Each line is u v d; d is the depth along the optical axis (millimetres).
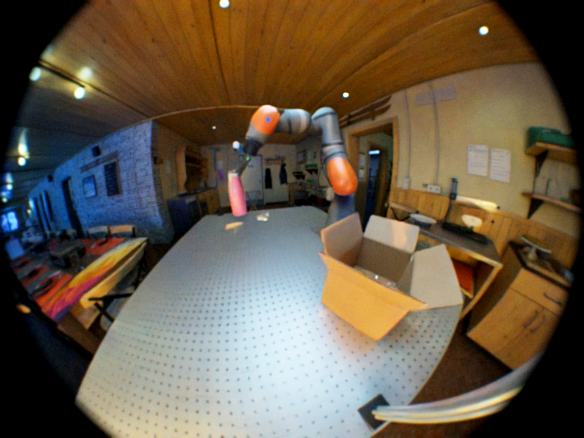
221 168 4012
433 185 881
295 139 3944
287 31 441
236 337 209
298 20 333
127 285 398
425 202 995
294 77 1074
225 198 4335
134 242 537
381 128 1458
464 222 559
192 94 1036
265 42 545
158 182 1612
